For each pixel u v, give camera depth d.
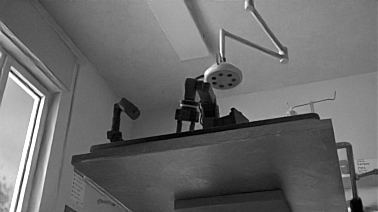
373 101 4.347
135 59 4.435
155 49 4.301
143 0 3.779
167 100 5.023
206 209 1.396
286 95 4.695
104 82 4.712
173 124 4.986
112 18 3.968
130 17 3.951
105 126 4.583
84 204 3.994
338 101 4.468
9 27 3.322
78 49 4.318
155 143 1.164
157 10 3.779
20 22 3.453
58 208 3.628
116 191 1.376
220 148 1.126
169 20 3.874
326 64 4.419
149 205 1.466
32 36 3.569
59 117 3.841
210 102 1.809
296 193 1.350
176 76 4.648
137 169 1.241
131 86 4.818
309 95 4.607
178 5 3.725
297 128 1.053
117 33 4.128
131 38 4.180
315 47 4.214
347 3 3.745
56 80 3.820
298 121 1.093
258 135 1.077
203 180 1.290
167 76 4.653
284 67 4.476
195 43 4.113
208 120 1.857
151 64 4.494
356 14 3.847
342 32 4.036
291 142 1.090
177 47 4.166
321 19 3.908
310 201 1.400
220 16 3.911
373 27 3.972
